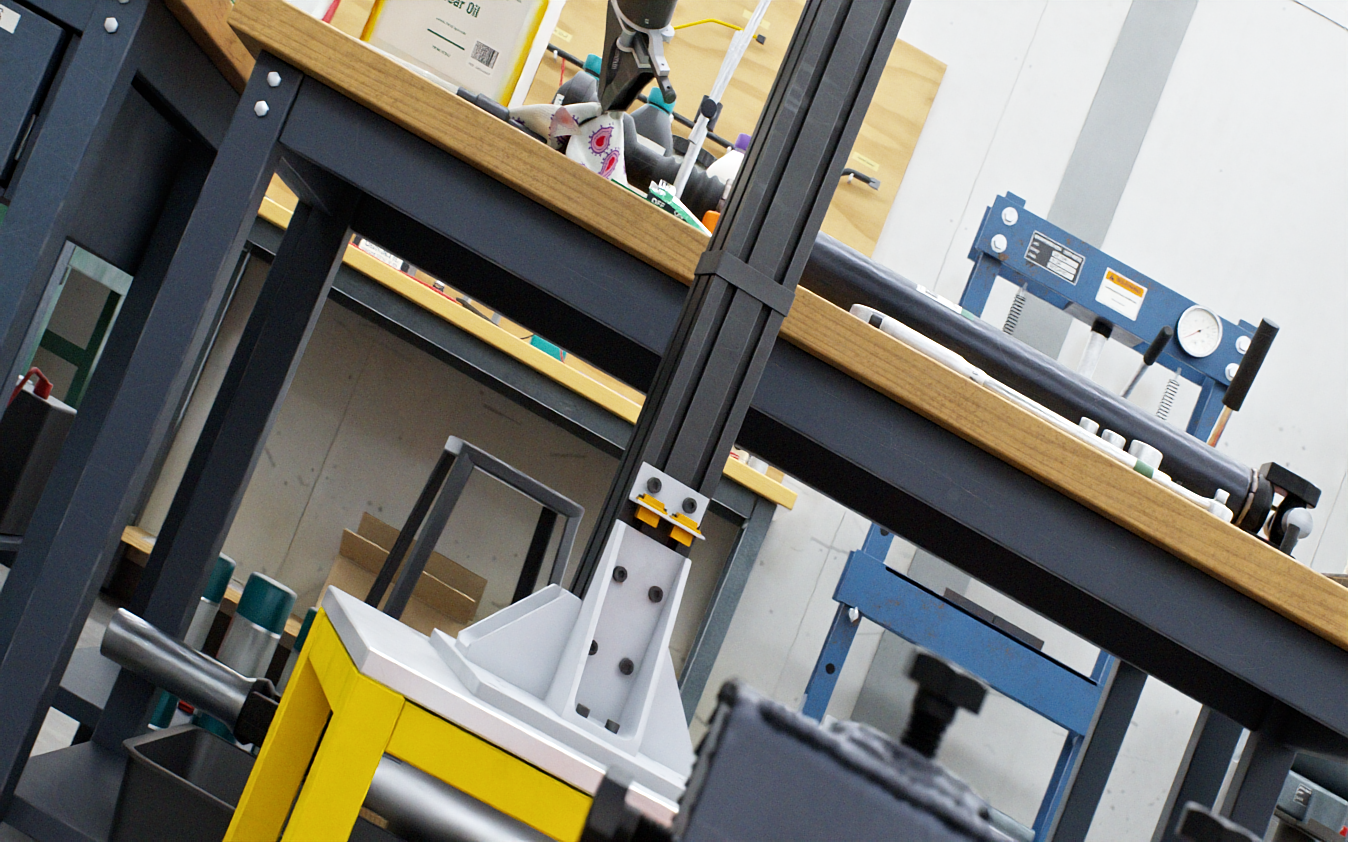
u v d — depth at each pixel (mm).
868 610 4709
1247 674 1878
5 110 1896
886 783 414
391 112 1867
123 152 2147
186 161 2341
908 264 5137
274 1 1872
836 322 1859
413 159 1900
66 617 1866
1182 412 5120
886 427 1889
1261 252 5147
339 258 2360
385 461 5094
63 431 2941
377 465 5093
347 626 1438
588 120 2013
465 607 4746
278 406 2352
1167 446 2300
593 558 1519
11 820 1899
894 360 1857
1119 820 5056
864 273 2311
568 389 4517
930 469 1887
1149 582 1882
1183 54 5176
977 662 4704
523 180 1864
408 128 1890
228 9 2036
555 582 4033
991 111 5162
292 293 2333
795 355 1892
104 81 1896
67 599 1867
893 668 5067
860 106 1535
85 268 4610
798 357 1892
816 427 1888
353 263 4473
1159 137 5162
